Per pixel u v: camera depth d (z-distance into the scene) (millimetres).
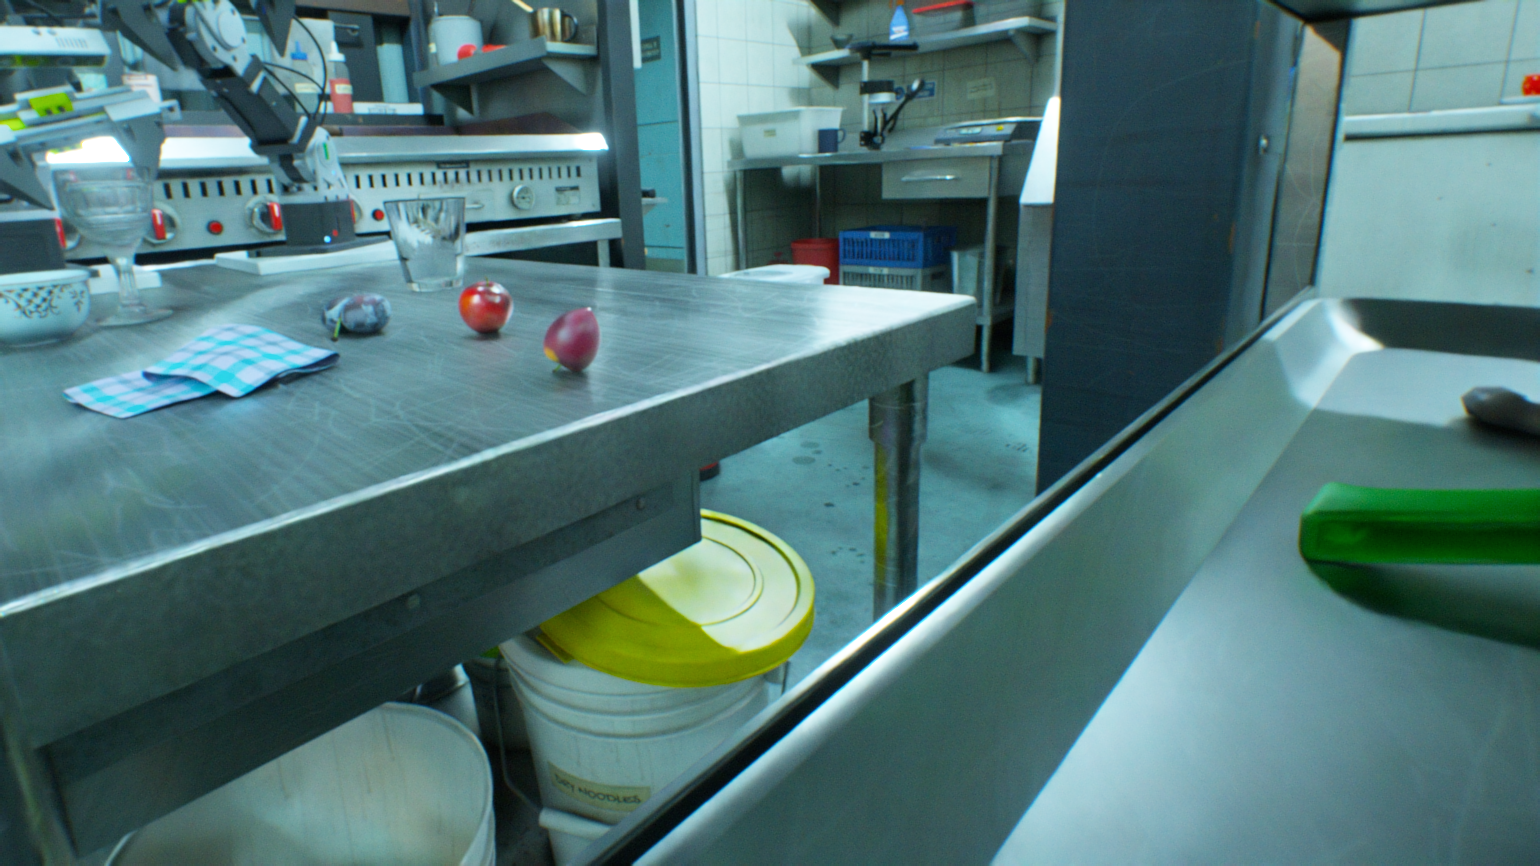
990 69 3386
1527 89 2032
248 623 264
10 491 307
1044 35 3203
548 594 472
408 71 2657
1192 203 612
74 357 569
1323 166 420
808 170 4151
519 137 1770
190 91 2249
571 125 2114
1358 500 189
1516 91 2304
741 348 483
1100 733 141
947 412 2527
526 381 432
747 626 628
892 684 125
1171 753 135
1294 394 310
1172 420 238
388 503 294
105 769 321
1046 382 723
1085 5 638
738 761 111
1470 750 132
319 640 375
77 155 1214
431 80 2275
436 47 2244
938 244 3246
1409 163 1981
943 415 2500
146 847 530
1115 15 624
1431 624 166
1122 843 118
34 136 715
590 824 638
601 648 588
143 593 241
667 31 4680
